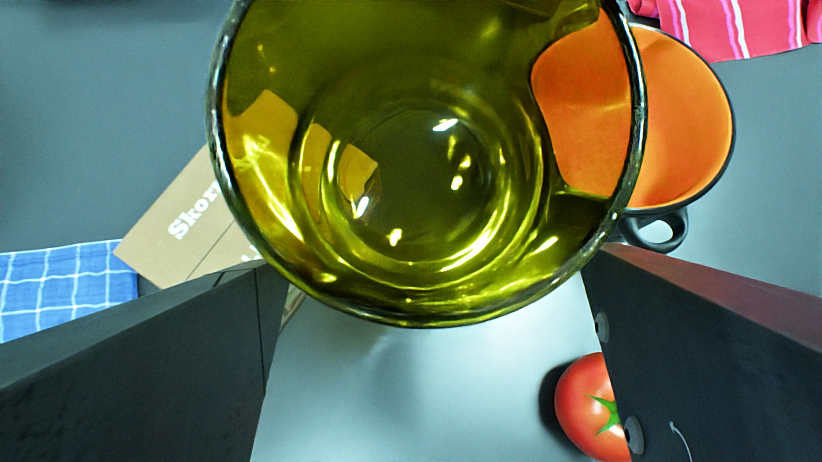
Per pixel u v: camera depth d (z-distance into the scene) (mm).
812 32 354
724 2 355
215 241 247
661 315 67
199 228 249
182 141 328
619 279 84
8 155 323
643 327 74
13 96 335
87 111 333
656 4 352
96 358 52
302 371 288
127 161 323
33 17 353
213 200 253
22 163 321
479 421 282
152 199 316
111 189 317
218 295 80
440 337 294
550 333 296
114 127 330
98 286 295
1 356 50
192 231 248
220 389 79
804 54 355
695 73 272
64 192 316
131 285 295
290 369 288
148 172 321
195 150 326
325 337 293
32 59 343
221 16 356
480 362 291
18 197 315
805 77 350
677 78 284
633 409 80
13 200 314
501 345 294
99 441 52
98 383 52
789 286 307
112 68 342
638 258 82
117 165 322
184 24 353
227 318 83
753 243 314
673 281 64
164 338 64
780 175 328
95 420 52
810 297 54
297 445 276
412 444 278
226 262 244
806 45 357
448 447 277
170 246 246
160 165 322
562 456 277
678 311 62
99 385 52
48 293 292
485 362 291
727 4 355
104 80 339
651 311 71
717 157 256
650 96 309
